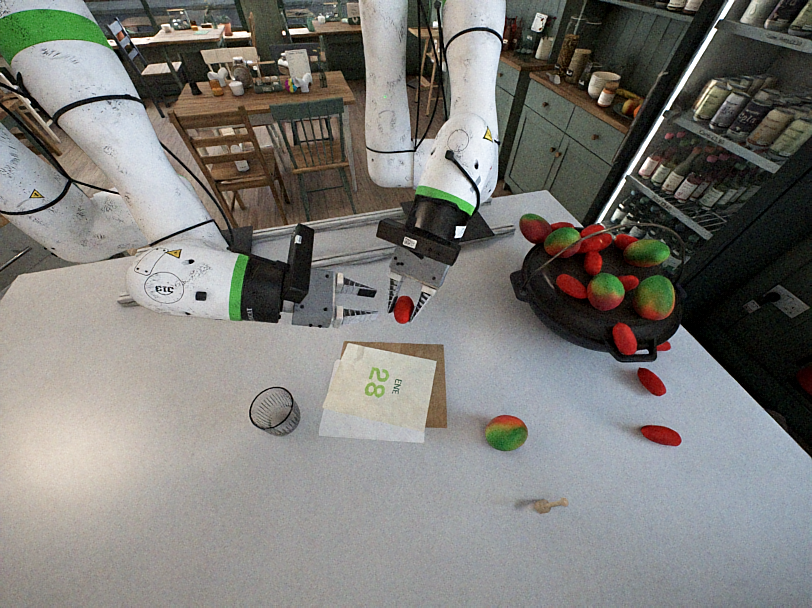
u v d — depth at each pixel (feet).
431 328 2.586
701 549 1.677
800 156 2.827
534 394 2.235
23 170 1.648
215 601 1.524
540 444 2.019
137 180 1.498
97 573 1.578
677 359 2.429
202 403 2.158
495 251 3.203
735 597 1.551
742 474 1.914
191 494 1.813
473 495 1.833
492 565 1.630
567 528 1.735
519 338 2.536
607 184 4.909
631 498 1.830
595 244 2.247
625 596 1.555
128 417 2.087
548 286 2.201
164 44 10.318
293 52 6.967
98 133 1.390
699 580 1.594
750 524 1.749
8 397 2.157
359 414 2.114
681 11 4.759
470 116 1.469
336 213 8.264
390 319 2.639
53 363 2.331
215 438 2.013
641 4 5.120
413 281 2.920
